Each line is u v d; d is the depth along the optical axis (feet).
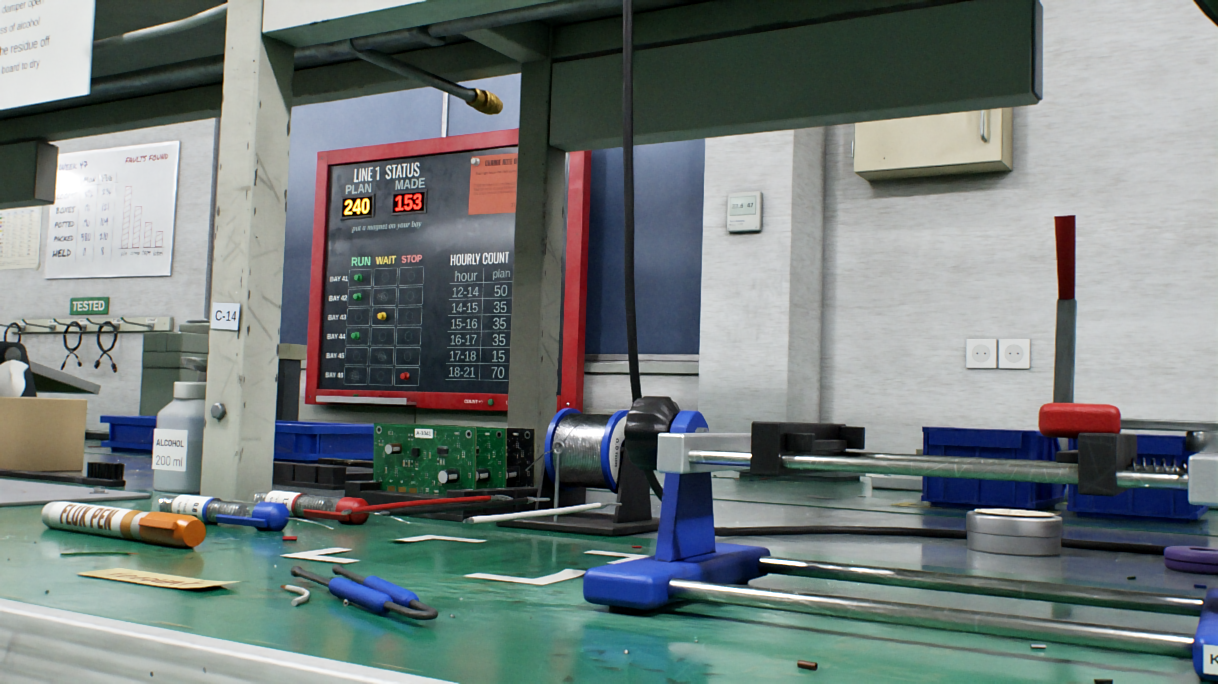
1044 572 2.090
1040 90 3.308
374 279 14.361
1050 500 3.644
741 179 11.281
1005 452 3.526
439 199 13.927
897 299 11.308
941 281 11.103
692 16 3.818
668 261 12.804
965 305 10.971
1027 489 3.485
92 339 17.590
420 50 4.411
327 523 2.494
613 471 2.553
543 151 4.071
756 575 1.767
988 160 10.496
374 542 2.179
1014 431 3.467
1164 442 3.261
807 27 3.598
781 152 11.087
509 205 13.384
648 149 13.041
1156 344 10.109
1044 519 2.354
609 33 3.979
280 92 3.002
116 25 4.271
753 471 1.478
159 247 16.896
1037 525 2.347
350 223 14.636
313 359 14.717
